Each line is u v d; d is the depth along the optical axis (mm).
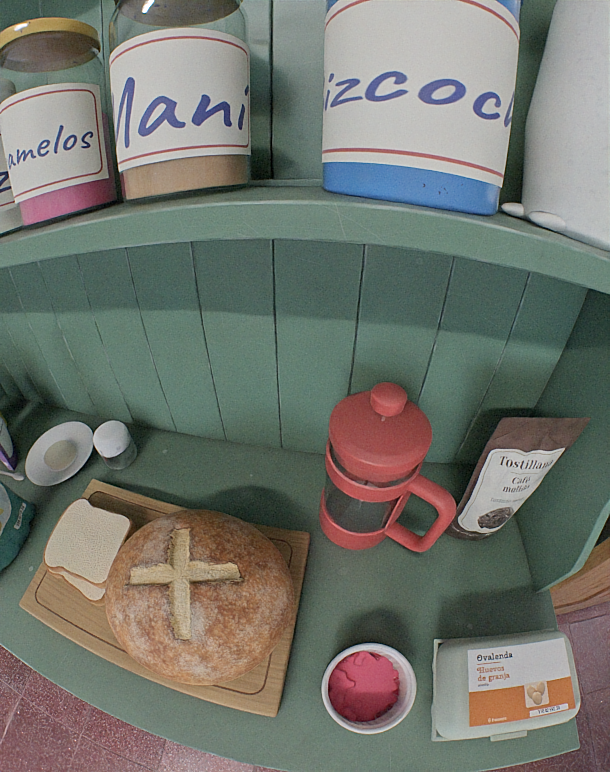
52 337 422
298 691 216
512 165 209
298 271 314
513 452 266
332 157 137
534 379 344
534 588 277
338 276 312
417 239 117
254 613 216
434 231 113
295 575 307
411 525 379
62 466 417
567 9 69
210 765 477
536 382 346
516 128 187
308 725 186
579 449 264
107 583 227
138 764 437
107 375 453
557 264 108
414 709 192
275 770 483
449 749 152
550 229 146
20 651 190
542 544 291
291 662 242
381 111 104
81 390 490
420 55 81
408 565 332
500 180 122
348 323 343
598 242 129
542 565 278
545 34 123
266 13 157
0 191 174
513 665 171
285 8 153
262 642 205
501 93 89
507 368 342
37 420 508
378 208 112
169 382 438
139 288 349
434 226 112
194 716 185
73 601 244
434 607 284
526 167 153
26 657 187
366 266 300
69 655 206
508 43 74
